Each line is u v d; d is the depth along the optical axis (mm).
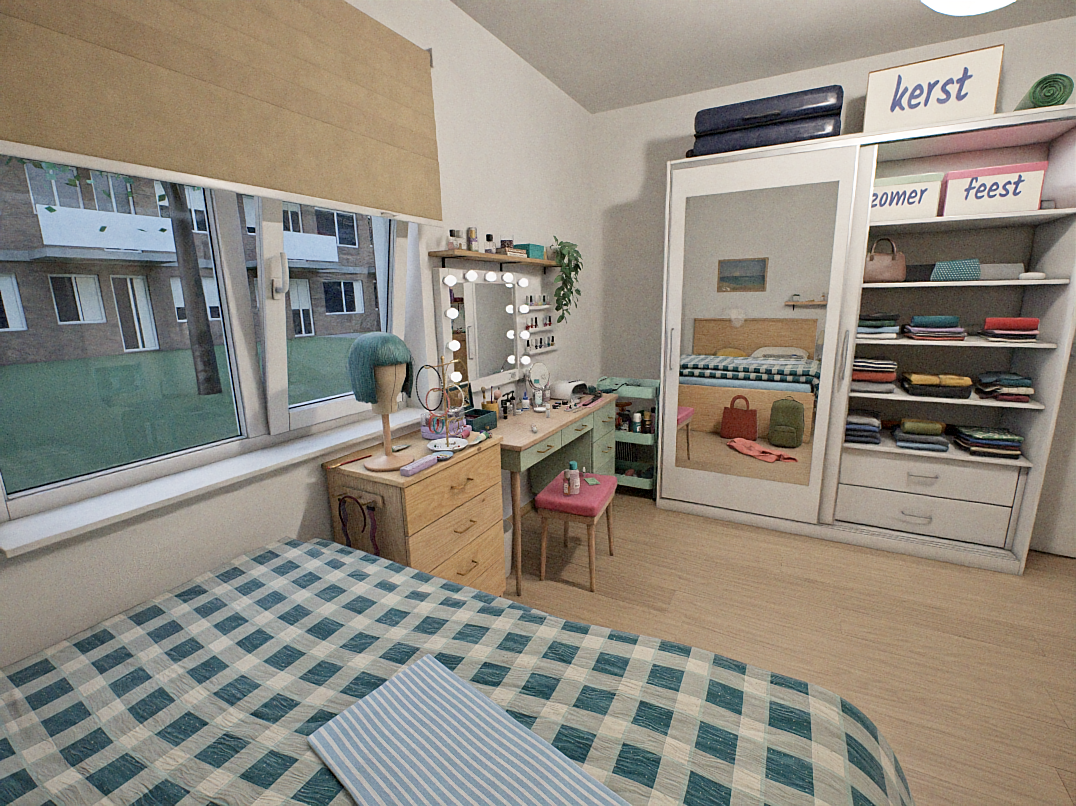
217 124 1238
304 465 1667
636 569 2445
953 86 2155
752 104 2510
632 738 776
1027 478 2302
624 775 715
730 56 2641
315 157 1489
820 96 2363
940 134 2155
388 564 1416
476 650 981
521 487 3021
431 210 1959
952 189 2229
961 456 2389
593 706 841
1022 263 2509
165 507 1302
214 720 824
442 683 887
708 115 2616
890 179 2324
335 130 1542
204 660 965
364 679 908
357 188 1636
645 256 3475
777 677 890
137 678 920
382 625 1064
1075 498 2377
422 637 1023
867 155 2301
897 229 2544
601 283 3674
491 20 2254
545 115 2893
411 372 1626
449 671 916
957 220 2241
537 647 982
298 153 1439
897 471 2563
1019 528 2332
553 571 2444
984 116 2050
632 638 1007
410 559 1598
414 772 720
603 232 3589
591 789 689
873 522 2664
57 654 985
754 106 2505
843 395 2547
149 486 1336
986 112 2113
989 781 1335
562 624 1056
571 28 2337
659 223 3383
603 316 3718
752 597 2196
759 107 2496
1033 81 2372
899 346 2838
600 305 3712
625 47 2528
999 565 2330
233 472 1435
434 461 1681
